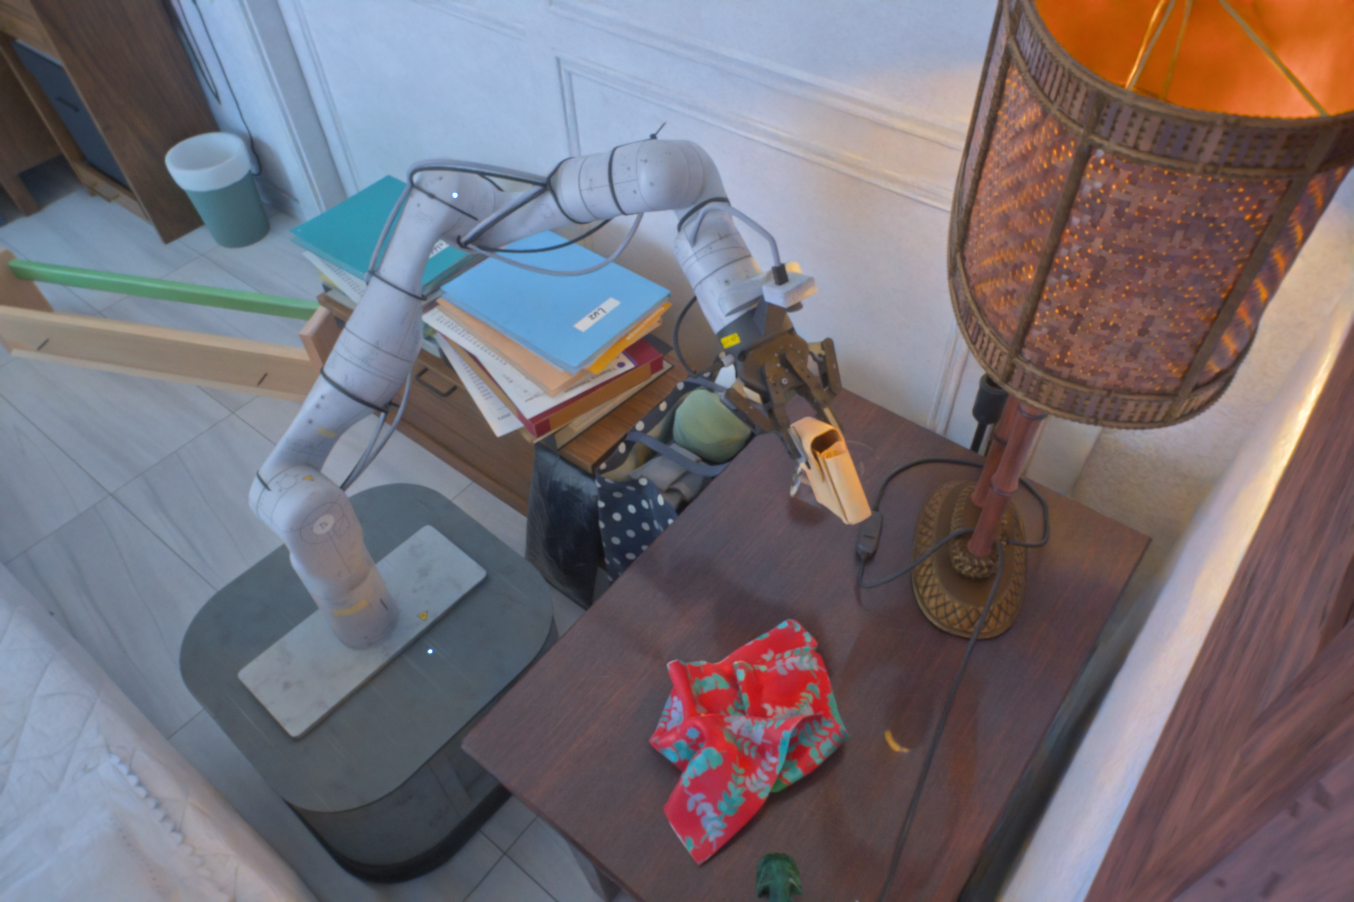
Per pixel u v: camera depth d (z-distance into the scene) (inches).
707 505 44.85
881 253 53.81
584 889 54.28
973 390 55.86
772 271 31.82
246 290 93.57
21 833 36.34
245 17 81.05
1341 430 12.67
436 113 76.88
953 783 35.41
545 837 56.35
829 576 41.88
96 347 83.55
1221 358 22.16
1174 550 48.93
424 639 52.50
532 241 65.41
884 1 44.12
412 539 56.79
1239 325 21.23
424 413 73.72
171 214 98.20
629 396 62.65
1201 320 20.69
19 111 98.41
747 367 35.73
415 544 56.52
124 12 85.96
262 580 55.59
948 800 34.99
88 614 68.22
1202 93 30.48
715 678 37.73
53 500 75.71
